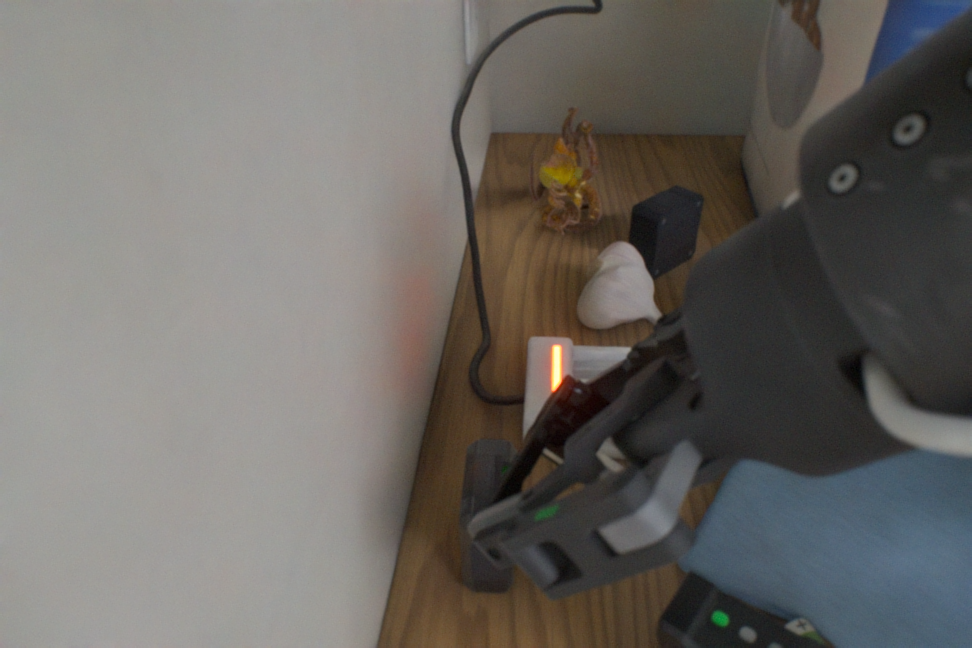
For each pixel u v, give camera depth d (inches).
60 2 4.18
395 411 14.18
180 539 5.79
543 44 32.61
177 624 5.79
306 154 8.49
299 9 8.10
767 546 14.47
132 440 5.06
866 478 15.89
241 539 6.99
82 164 4.42
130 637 5.12
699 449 7.92
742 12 31.17
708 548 14.34
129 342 4.99
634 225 22.59
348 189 10.33
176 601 5.76
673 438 7.87
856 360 6.81
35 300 4.05
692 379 8.49
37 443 4.11
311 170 8.69
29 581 4.08
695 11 31.30
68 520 4.40
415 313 16.03
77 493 4.48
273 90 7.42
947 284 5.30
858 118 6.15
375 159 11.88
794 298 6.73
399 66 13.51
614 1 31.33
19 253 3.92
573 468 8.97
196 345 5.95
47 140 4.11
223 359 6.46
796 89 21.86
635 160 31.14
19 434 3.96
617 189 28.76
